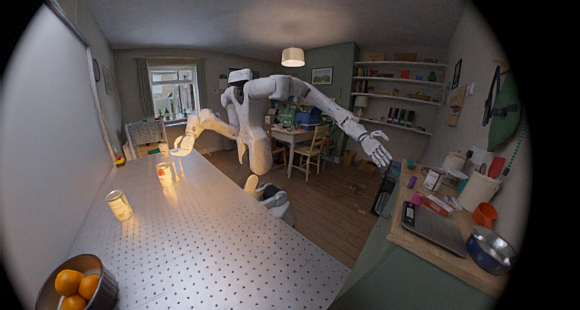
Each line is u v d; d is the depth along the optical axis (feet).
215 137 11.485
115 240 1.162
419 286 0.786
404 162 2.501
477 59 1.139
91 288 0.563
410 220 0.976
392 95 5.862
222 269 1.062
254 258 1.170
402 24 3.237
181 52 7.426
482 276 0.361
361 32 4.848
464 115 1.879
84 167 1.667
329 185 6.834
